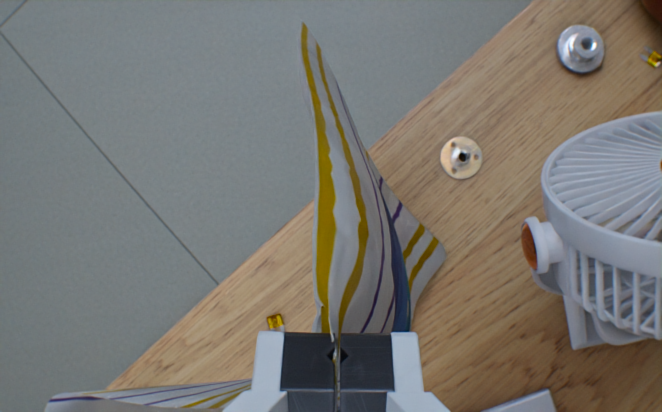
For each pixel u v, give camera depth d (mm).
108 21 1305
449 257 555
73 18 1307
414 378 133
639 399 552
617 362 552
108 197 1310
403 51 1289
